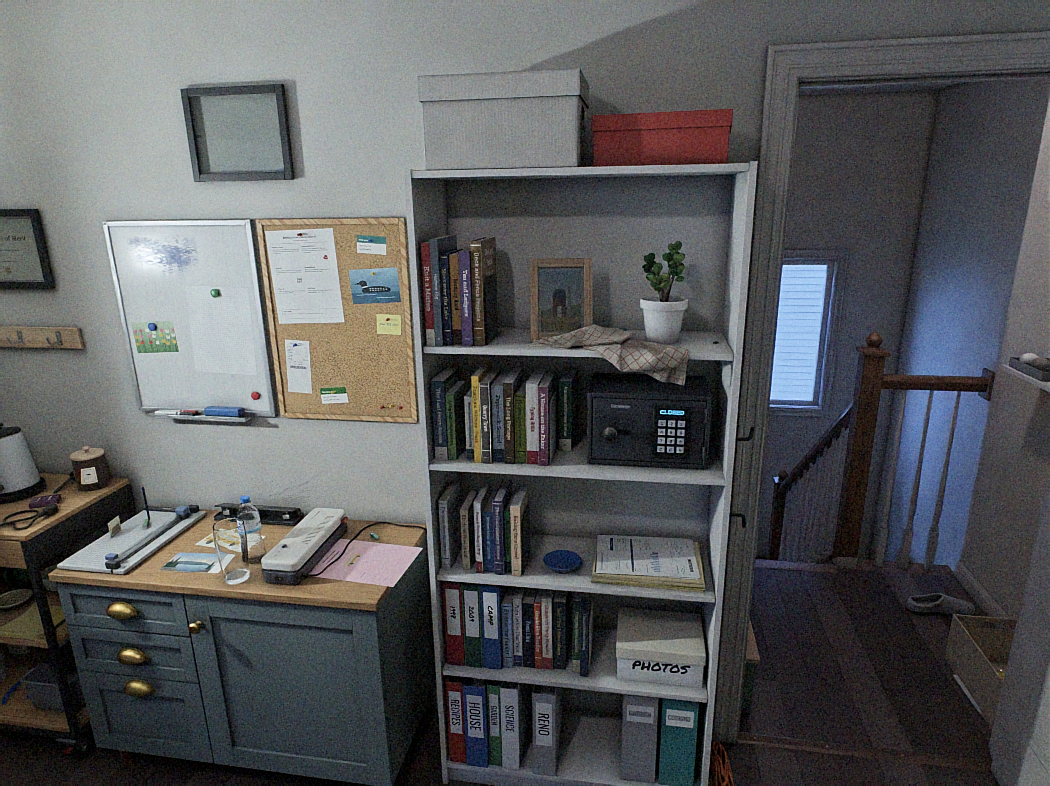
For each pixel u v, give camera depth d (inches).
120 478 92.16
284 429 86.55
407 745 82.13
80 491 88.22
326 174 76.12
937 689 97.10
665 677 75.12
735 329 62.25
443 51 70.29
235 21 73.01
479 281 65.36
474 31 69.23
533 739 78.71
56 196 82.60
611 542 78.66
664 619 79.65
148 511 86.85
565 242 72.88
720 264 70.81
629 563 74.13
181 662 77.45
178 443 89.94
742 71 66.15
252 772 84.86
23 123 80.59
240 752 79.54
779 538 189.91
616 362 63.22
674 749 76.73
